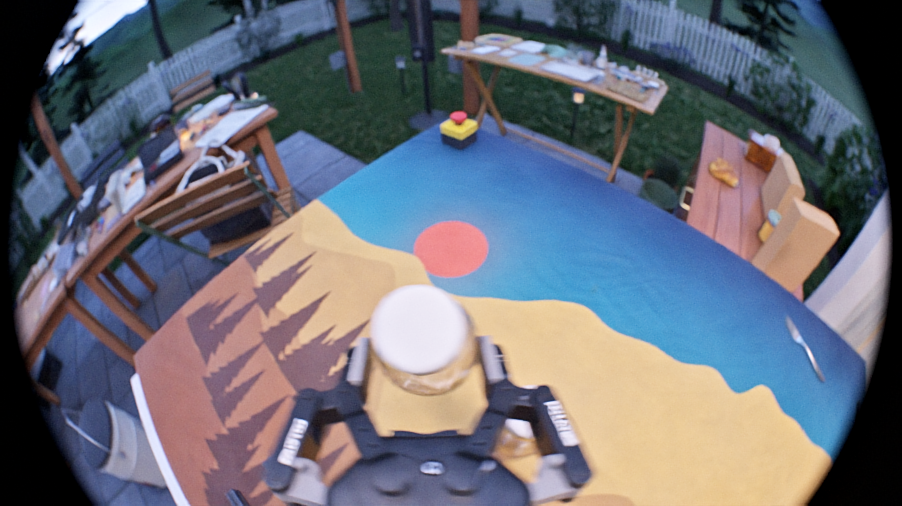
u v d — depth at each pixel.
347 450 0.370
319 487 0.100
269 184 2.052
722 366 0.389
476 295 0.532
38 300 0.500
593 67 1.370
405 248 0.609
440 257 0.590
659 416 0.362
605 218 0.633
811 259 0.490
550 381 0.425
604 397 0.398
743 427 0.306
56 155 1.128
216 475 0.316
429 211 0.672
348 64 2.726
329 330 0.499
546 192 0.695
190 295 1.433
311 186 1.983
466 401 0.416
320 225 0.665
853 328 0.395
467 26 1.910
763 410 0.310
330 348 0.478
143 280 1.363
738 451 0.282
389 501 0.094
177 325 0.500
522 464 0.349
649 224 0.615
